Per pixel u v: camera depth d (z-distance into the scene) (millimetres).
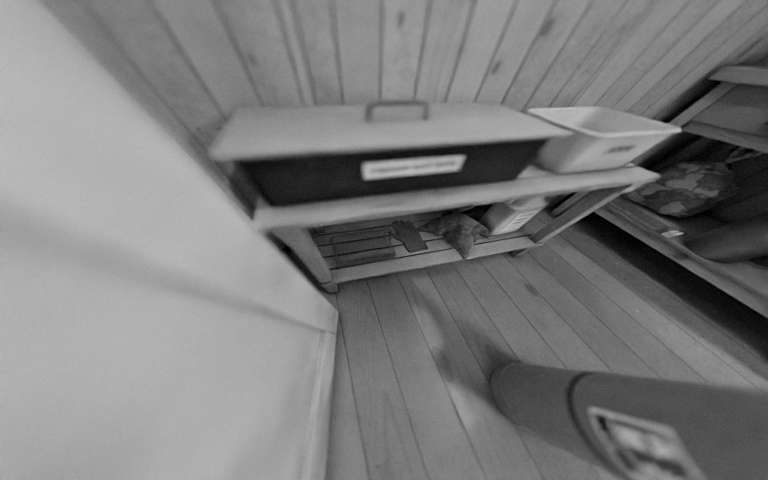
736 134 671
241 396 219
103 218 100
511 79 547
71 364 96
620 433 319
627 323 825
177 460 146
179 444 148
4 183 73
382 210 414
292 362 361
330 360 629
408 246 864
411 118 420
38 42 82
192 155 536
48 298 90
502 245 889
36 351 86
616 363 722
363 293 881
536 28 459
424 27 415
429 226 918
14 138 76
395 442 566
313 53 412
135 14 324
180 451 149
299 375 393
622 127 578
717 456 231
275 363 298
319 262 574
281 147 302
